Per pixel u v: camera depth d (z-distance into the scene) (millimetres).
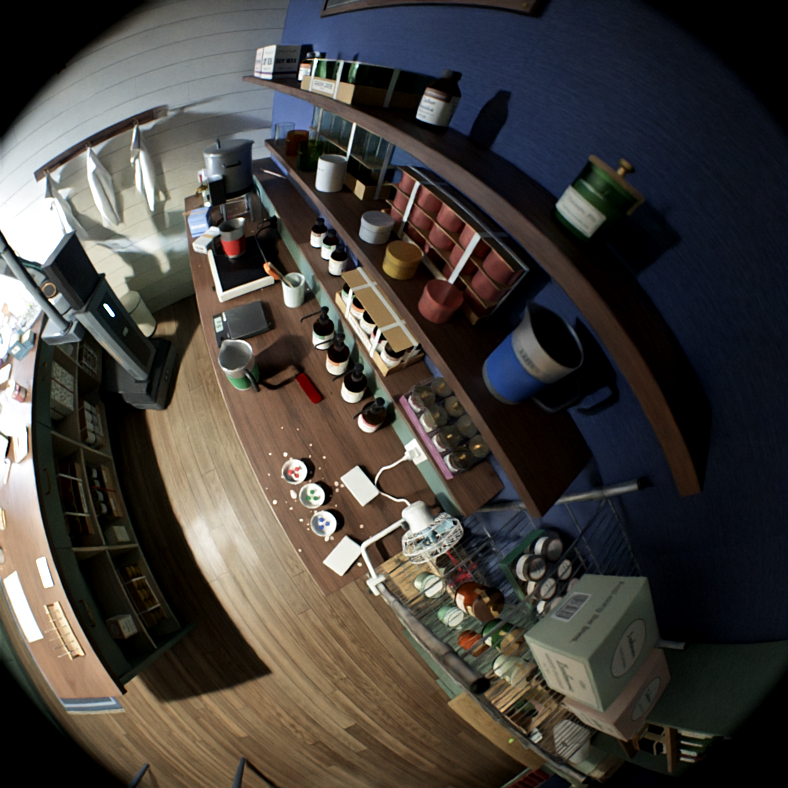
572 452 470
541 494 417
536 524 728
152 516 1210
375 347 812
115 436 1285
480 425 453
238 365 853
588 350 420
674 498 334
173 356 1547
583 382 358
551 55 151
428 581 738
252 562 1323
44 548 326
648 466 377
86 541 692
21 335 453
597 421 455
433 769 807
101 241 897
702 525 279
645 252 260
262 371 882
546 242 227
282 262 1088
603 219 211
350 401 904
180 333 1709
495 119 313
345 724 958
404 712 1085
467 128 366
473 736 1023
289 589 1320
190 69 398
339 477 823
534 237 235
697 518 289
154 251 1293
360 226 560
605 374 407
